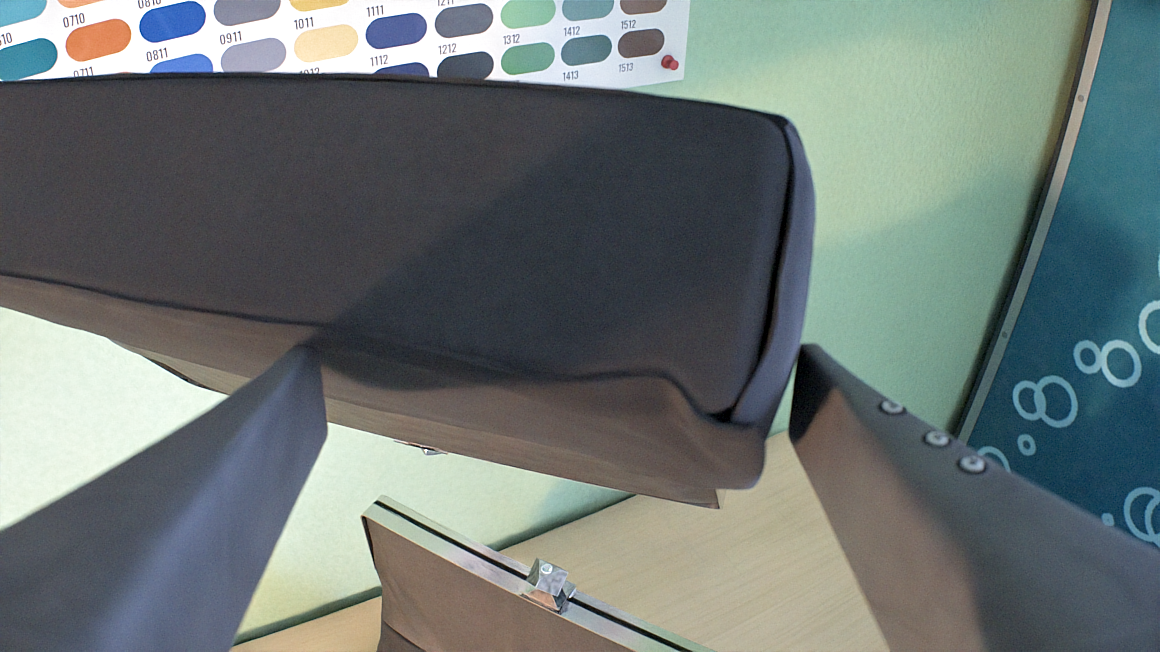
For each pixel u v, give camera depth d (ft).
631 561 2.138
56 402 1.326
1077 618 0.208
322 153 0.454
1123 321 2.416
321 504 1.805
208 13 1.127
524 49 1.445
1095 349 2.552
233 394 0.363
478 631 1.489
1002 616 0.221
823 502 0.395
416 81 0.465
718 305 0.372
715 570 2.116
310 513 1.803
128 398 1.408
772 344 0.363
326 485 1.782
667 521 2.252
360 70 1.313
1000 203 2.601
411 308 0.402
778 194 0.390
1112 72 2.196
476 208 0.418
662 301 0.378
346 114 0.462
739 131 0.406
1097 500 2.665
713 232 0.387
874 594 0.319
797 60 1.792
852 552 0.349
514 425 0.485
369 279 0.414
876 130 2.062
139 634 0.218
